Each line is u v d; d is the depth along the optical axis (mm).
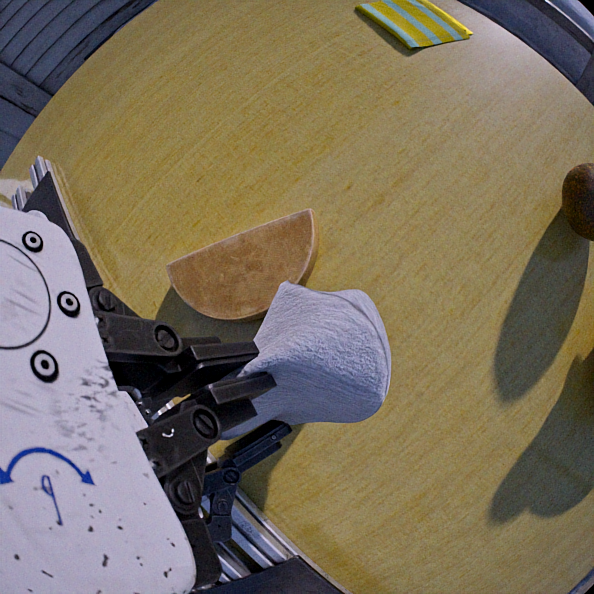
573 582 137
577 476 194
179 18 378
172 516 54
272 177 301
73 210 368
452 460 238
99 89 397
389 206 273
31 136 444
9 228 55
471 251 252
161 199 330
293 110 304
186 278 281
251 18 339
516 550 200
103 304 86
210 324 301
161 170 335
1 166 939
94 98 396
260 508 273
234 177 311
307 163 294
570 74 661
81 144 384
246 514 251
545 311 229
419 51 278
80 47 789
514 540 204
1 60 526
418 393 252
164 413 96
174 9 389
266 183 302
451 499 232
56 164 397
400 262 267
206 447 83
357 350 130
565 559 167
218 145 320
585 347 213
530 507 207
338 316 132
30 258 57
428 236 263
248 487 278
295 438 273
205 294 275
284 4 330
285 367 126
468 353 245
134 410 159
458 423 241
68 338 58
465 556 217
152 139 345
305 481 266
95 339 65
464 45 265
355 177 282
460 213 257
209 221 312
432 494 238
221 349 112
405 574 229
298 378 133
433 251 261
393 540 239
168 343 96
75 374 54
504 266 243
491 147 253
